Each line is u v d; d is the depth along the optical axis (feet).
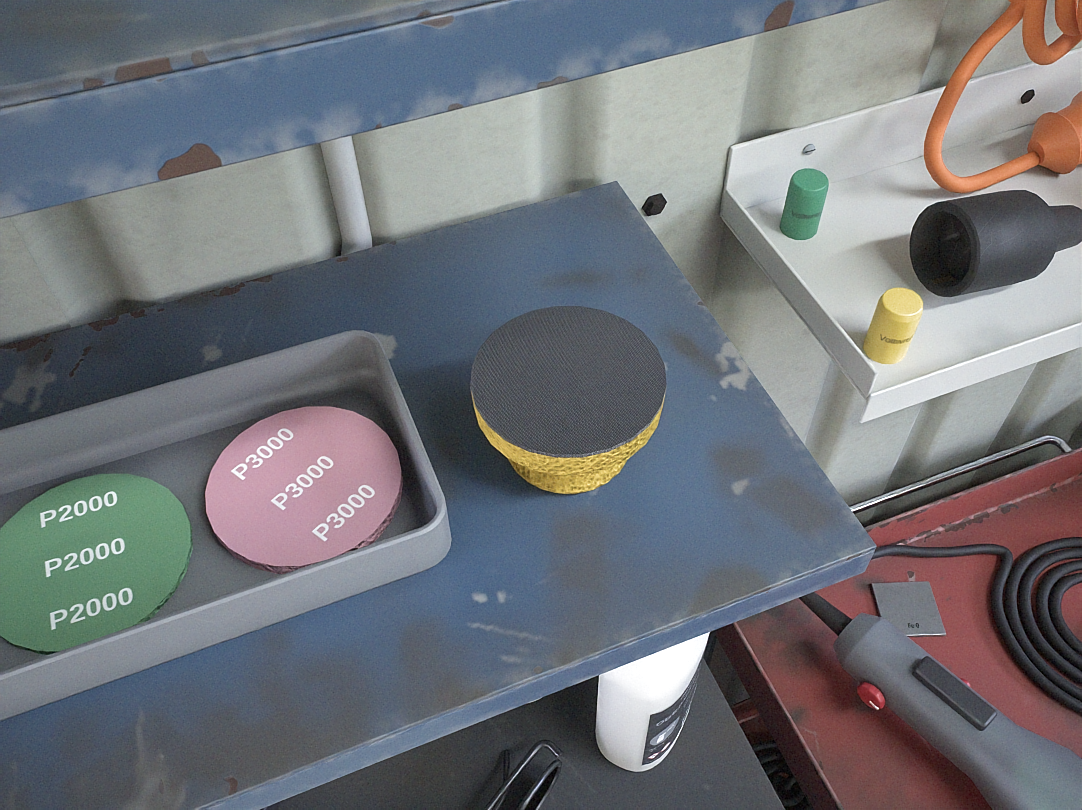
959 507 2.910
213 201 1.455
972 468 3.007
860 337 1.672
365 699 1.122
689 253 1.935
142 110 0.474
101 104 0.464
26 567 1.210
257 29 0.471
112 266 1.509
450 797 2.179
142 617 1.165
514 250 1.580
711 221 1.892
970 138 1.987
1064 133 1.848
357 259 1.573
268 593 1.113
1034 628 2.733
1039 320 1.689
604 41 0.542
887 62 1.762
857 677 2.551
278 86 0.490
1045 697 2.646
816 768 2.371
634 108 1.622
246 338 1.471
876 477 3.015
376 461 1.286
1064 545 2.899
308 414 1.337
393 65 0.505
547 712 2.293
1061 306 1.708
